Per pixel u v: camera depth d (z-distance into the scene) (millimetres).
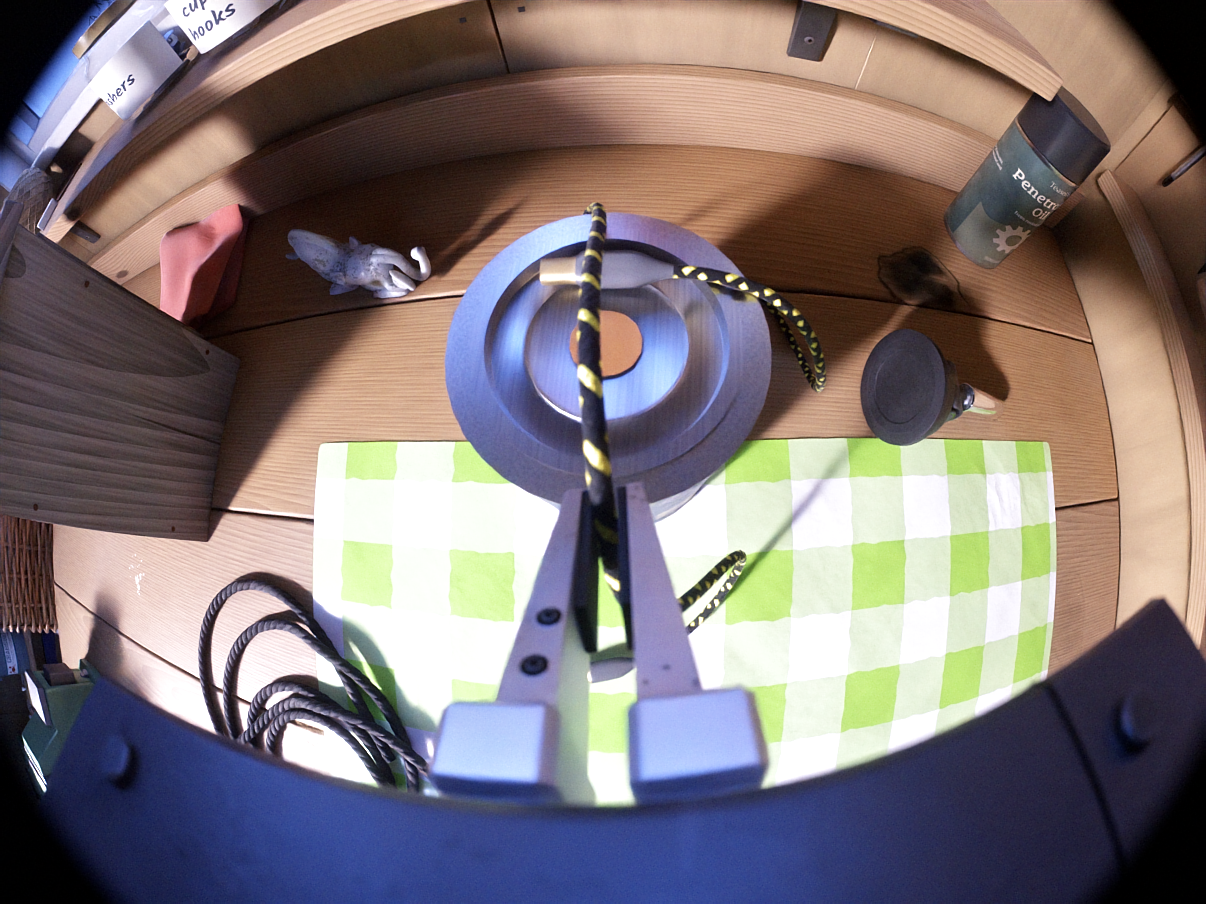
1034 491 234
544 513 256
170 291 303
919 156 261
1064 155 131
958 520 237
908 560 236
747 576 242
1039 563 223
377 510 263
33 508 101
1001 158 185
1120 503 229
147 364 197
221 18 86
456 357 151
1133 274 182
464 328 153
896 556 237
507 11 199
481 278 157
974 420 249
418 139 284
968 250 266
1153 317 168
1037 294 264
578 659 66
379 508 263
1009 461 241
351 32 117
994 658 215
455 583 252
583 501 93
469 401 147
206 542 268
